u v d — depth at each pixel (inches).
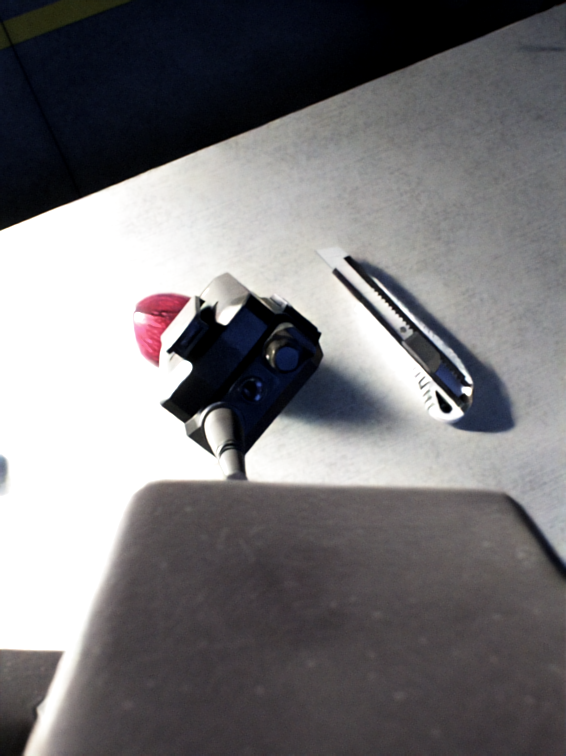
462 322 22.78
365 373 22.30
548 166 24.61
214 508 2.14
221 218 24.27
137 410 22.09
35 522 21.03
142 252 23.92
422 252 23.64
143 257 23.86
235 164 24.97
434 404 21.52
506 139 25.02
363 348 22.58
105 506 21.14
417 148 25.00
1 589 20.43
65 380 22.48
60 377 22.52
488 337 22.59
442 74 26.02
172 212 24.40
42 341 22.94
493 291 23.11
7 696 2.61
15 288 23.60
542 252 23.53
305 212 24.26
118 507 21.12
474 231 23.85
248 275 23.53
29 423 22.05
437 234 23.85
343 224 24.07
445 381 21.89
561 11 26.84
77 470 21.52
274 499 2.21
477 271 23.36
